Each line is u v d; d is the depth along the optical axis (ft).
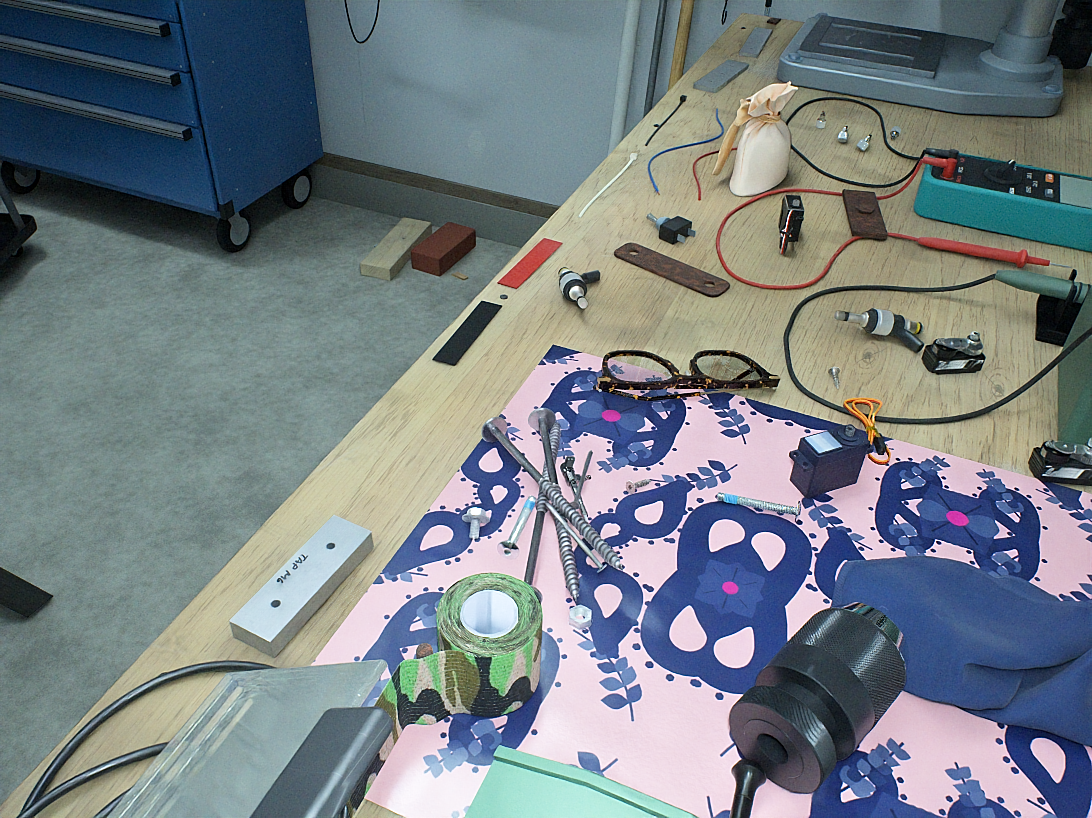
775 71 4.052
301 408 6.775
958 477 2.040
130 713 1.537
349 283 8.124
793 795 1.455
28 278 8.026
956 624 1.617
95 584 5.459
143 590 5.436
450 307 7.877
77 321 7.546
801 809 1.438
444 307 7.875
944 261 2.796
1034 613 1.666
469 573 1.785
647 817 0.600
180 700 1.559
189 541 5.742
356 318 7.705
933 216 2.990
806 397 2.256
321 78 8.591
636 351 2.265
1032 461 2.063
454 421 2.145
